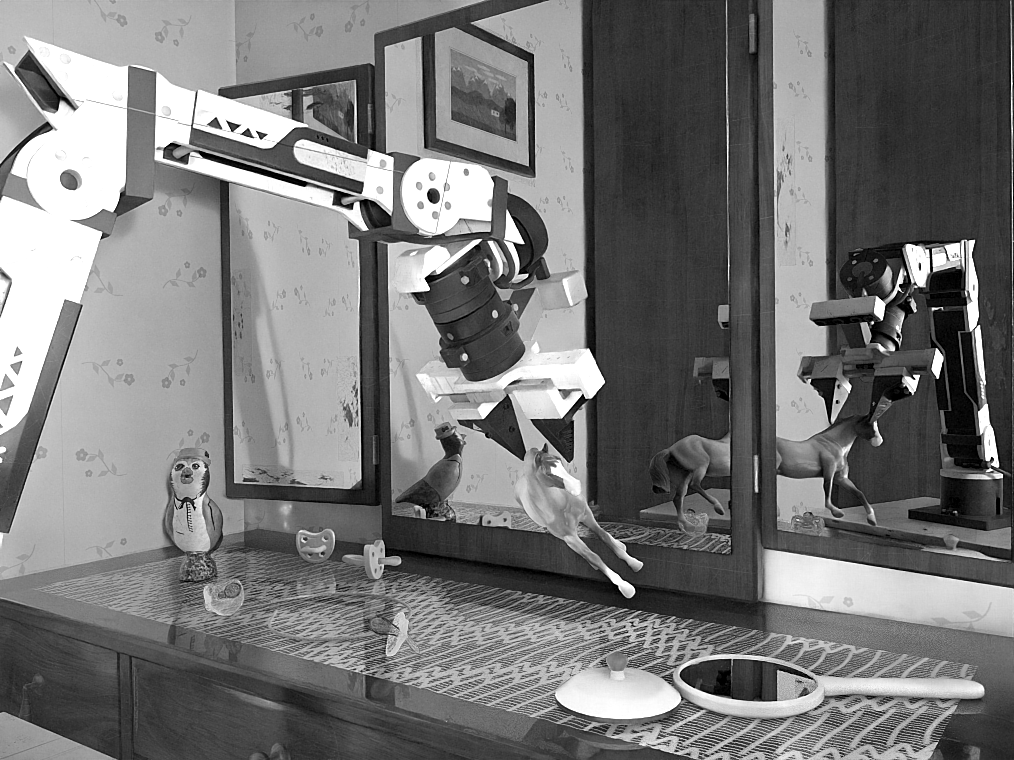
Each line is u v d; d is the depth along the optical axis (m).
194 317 1.442
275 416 1.332
